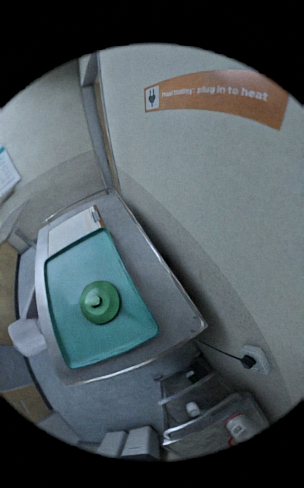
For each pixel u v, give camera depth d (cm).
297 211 7.1
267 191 10.0
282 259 11.4
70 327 26.5
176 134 17.2
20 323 45.9
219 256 25.9
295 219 7.7
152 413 51.8
